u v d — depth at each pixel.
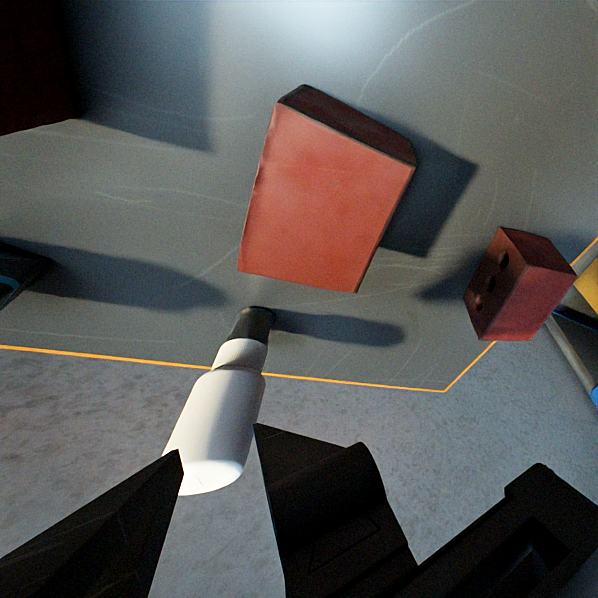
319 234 0.113
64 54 0.084
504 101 0.157
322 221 0.111
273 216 0.102
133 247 0.126
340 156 0.099
